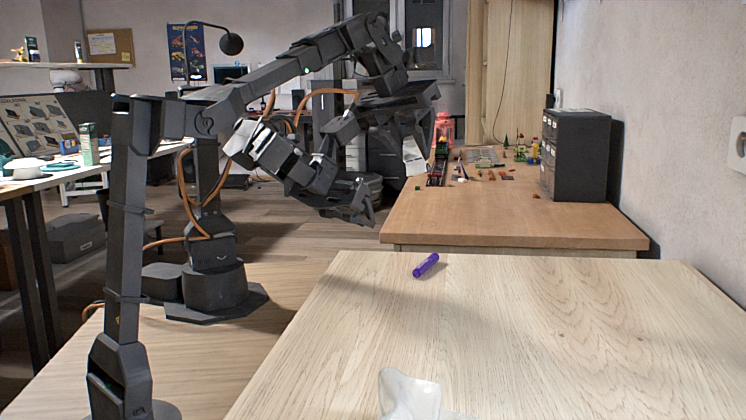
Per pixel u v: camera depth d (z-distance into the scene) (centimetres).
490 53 273.1
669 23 119.4
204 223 110.9
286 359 70.3
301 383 64.8
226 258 115.2
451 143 272.6
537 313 82.1
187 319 107.9
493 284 93.5
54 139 282.0
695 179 104.8
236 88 63.0
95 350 61.2
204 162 107.5
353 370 67.4
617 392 61.8
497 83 275.8
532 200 161.2
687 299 85.9
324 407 60.1
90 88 599.1
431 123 83.8
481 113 356.4
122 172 57.0
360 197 77.7
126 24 591.2
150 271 120.7
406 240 131.7
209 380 87.4
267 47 574.1
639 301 85.6
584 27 204.9
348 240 380.7
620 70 156.5
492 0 267.5
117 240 58.1
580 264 102.1
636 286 91.4
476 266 102.2
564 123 153.8
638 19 141.0
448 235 129.8
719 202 94.8
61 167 229.5
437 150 228.1
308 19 561.5
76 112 306.7
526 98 275.3
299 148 76.6
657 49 126.6
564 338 74.3
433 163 224.9
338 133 80.7
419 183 188.6
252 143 76.5
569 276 96.4
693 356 69.1
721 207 94.0
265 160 74.4
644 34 136.0
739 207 87.9
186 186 576.5
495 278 96.1
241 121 82.4
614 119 161.9
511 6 253.1
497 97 277.3
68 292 298.4
